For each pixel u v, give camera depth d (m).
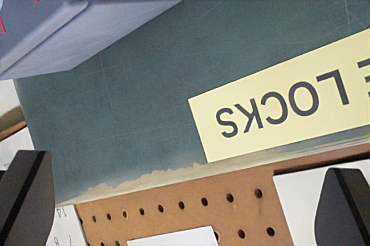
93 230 0.475
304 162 0.291
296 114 0.222
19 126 0.538
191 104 0.267
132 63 0.295
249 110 0.240
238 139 0.249
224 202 0.344
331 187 0.117
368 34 0.191
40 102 0.382
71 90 0.348
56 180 0.391
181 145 0.280
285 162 0.300
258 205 0.323
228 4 0.236
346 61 0.200
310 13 0.207
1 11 0.249
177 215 0.383
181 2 0.257
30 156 0.114
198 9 0.250
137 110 0.301
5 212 0.097
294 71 0.218
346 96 0.203
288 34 0.216
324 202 0.122
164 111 0.284
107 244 0.463
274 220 0.316
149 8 0.249
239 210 0.336
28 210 0.104
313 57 0.210
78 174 0.365
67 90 0.352
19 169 0.109
